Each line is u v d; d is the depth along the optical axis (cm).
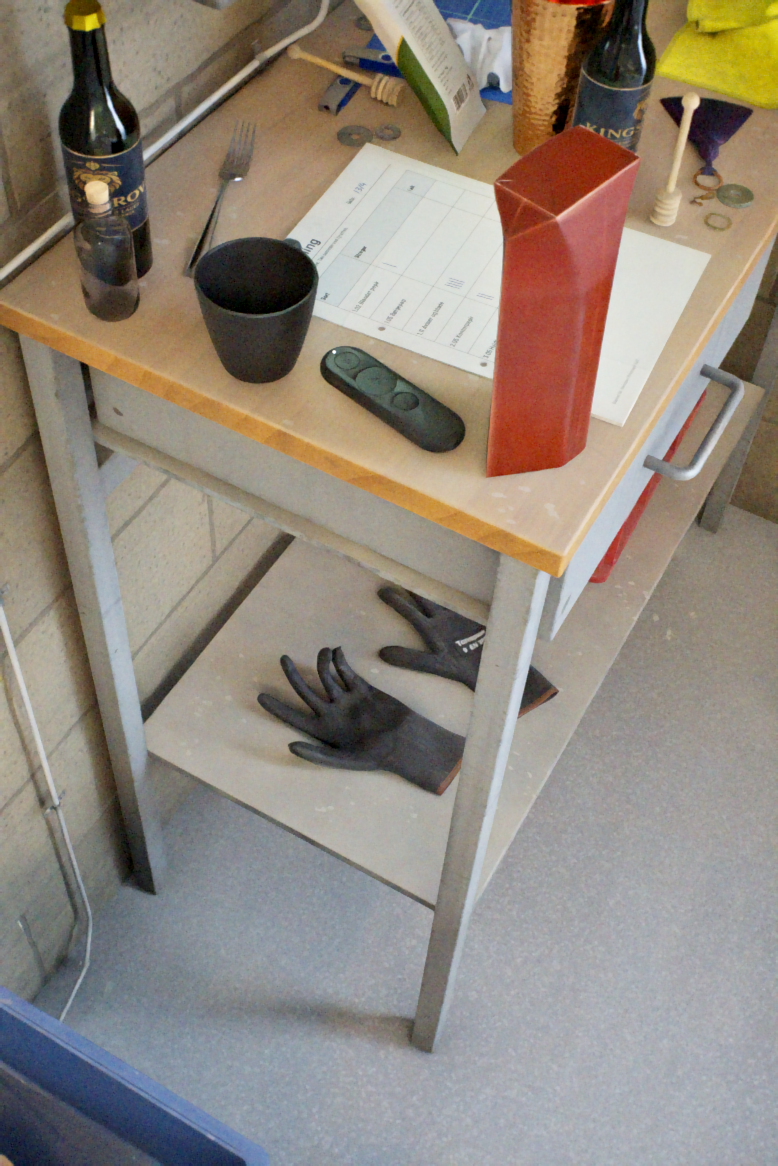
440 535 97.2
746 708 193.8
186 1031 160.7
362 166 108.7
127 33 98.7
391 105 114.8
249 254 91.6
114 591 124.5
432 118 109.4
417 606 162.4
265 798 145.2
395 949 168.5
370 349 95.7
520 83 105.5
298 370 94.0
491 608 93.3
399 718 149.6
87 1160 130.4
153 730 149.7
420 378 94.1
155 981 164.3
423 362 95.2
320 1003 163.7
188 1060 158.6
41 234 99.7
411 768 146.7
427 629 157.9
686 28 124.8
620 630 161.7
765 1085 160.4
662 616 203.3
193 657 161.0
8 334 101.3
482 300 99.4
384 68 116.9
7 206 94.9
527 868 176.3
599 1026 163.7
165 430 105.5
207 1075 157.7
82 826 152.8
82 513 113.1
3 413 105.0
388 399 90.9
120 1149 131.2
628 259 103.2
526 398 83.1
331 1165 152.2
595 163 73.9
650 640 200.4
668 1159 154.5
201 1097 156.1
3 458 107.6
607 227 75.1
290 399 92.2
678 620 203.0
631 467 97.4
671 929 172.1
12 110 91.1
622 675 196.2
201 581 153.5
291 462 100.1
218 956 166.7
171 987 164.0
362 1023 162.4
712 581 208.1
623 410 92.7
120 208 93.3
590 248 74.9
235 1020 161.9
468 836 118.0
